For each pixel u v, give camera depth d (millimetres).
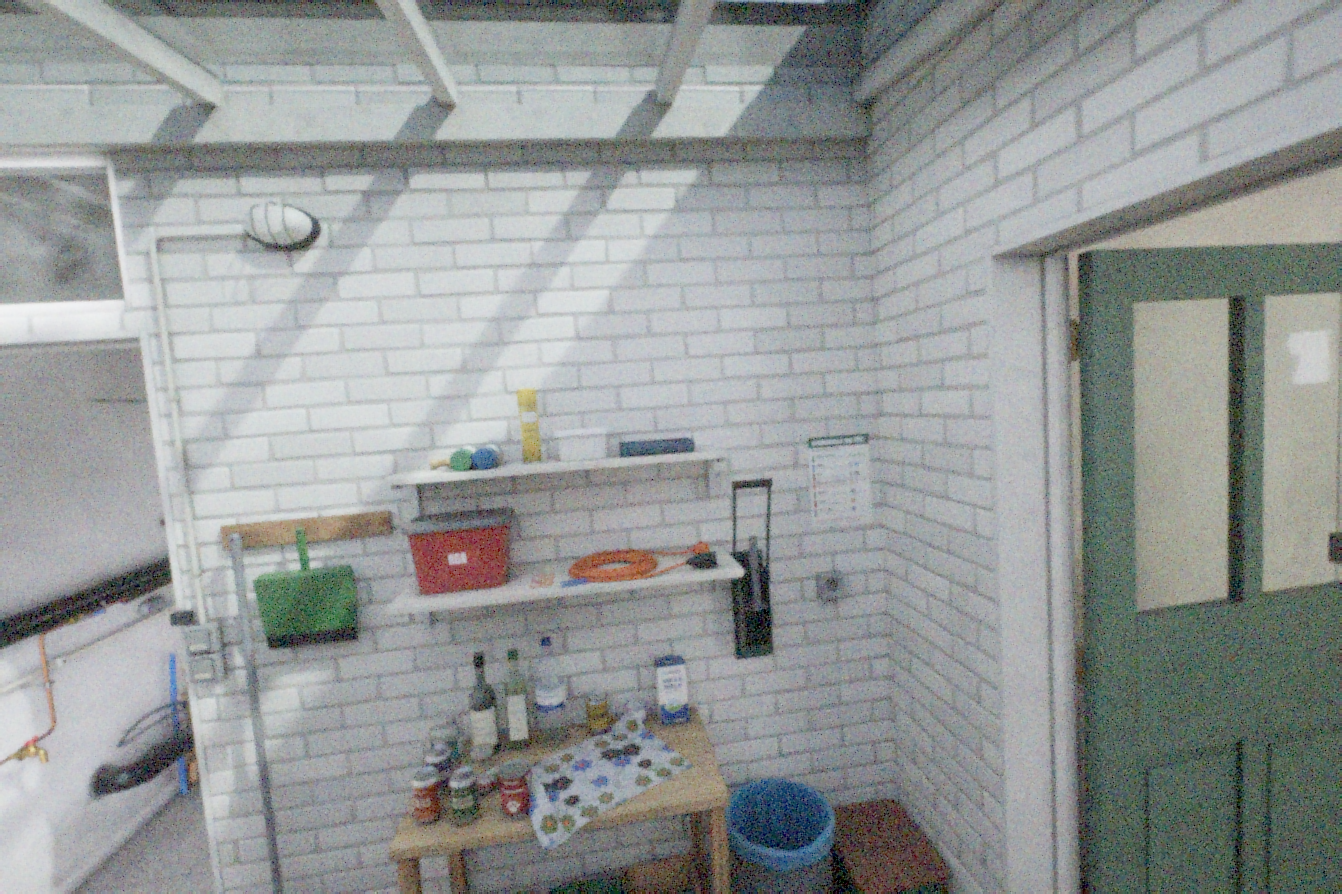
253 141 1604
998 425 1388
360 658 1776
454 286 1742
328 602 1679
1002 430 1390
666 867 1886
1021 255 1367
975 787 1582
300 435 1715
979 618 1508
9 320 1595
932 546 1697
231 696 1737
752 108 1782
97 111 1549
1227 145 854
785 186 1858
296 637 1689
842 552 1969
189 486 1682
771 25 1817
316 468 1727
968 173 1415
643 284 1819
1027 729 1453
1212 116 870
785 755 1989
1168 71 930
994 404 1385
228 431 1685
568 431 1649
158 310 1624
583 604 1861
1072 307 2020
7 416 2290
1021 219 1257
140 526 2912
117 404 2831
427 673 1806
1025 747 1455
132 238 1620
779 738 1982
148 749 2850
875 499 1968
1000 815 1485
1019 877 1478
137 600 2856
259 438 1700
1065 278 1386
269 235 1595
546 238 1770
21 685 2260
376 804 1811
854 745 2021
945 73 1468
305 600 1668
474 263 1746
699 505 1888
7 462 2275
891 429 1870
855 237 1900
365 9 1661
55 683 2399
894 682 1989
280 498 1717
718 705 1941
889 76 1631
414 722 1813
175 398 1644
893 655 1973
